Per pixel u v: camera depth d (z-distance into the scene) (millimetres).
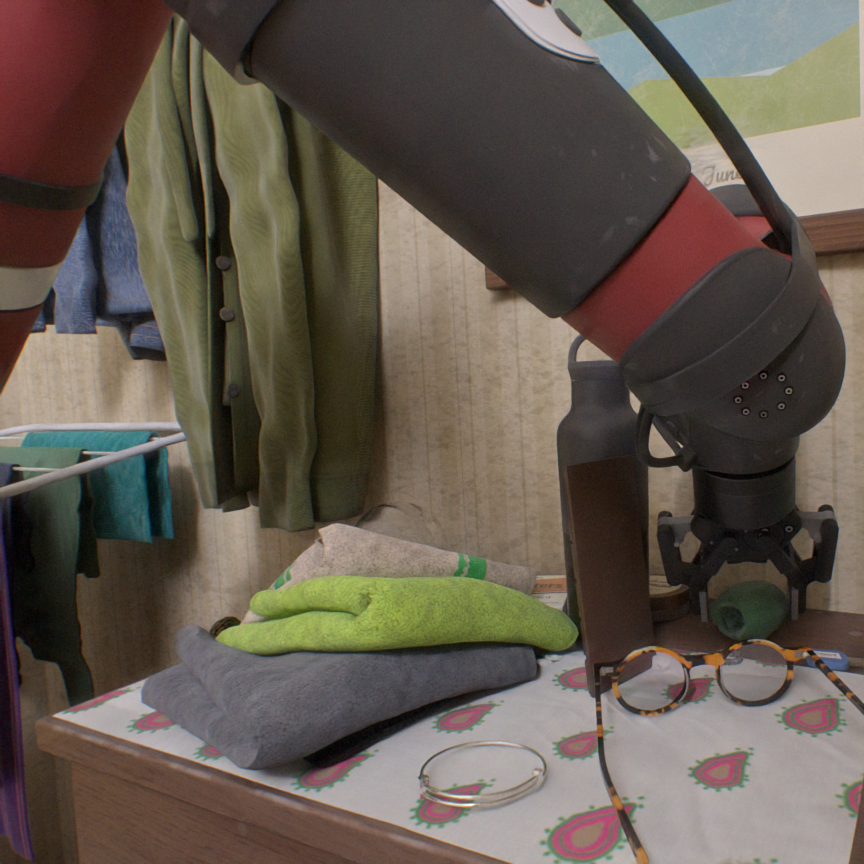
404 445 841
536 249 258
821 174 602
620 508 512
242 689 390
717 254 269
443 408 811
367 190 814
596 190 247
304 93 239
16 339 446
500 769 394
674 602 620
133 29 383
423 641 433
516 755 407
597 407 536
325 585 444
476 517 803
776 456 465
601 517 496
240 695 387
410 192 259
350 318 781
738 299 273
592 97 244
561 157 241
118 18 375
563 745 417
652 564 712
